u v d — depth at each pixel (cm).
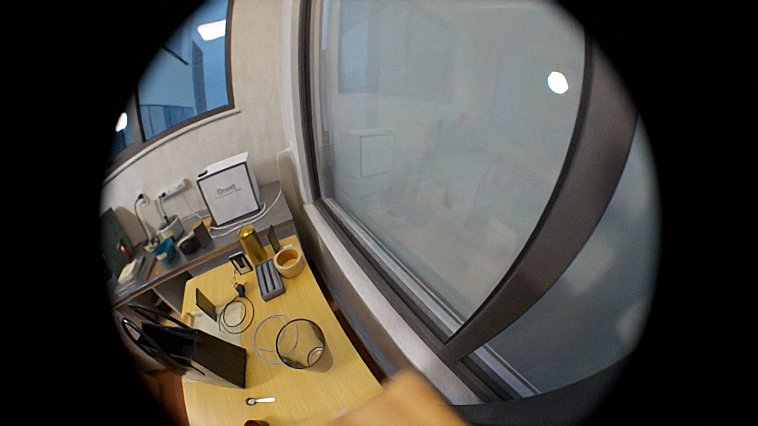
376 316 43.4
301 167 73.1
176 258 42.7
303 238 139.2
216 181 51.9
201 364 14.2
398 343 37.6
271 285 44.1
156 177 44.2
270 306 41.2
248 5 27.5
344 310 107.3
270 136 85.3
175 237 49.9
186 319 29.3
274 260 48.8
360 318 73.9
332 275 92.8
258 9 32.9
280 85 69.9
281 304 42.3
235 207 62.8
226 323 33.8
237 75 52.6
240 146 76.2
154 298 41.8
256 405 20.2
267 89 68.4
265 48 52.4
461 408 19.5
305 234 138.6
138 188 35.6
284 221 66.3
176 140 46.2
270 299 42.6
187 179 60.9
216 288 41.7
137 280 26.6
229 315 35.9
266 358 29.8
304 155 71.0
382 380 81.0
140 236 43.4
